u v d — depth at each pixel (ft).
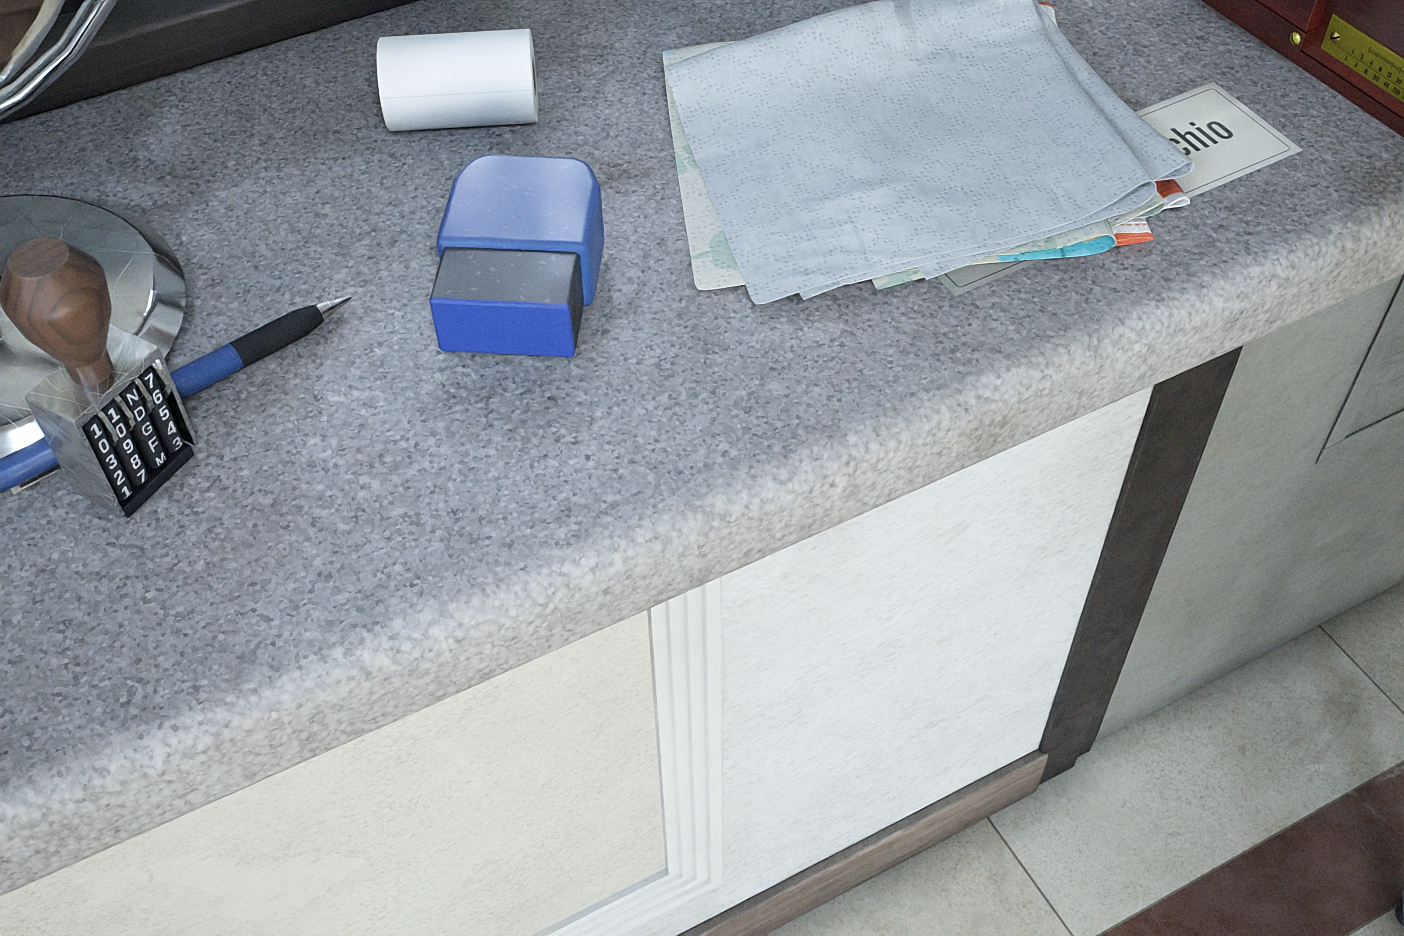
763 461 1.561
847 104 1.874
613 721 3.328
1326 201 1.810
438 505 1.529
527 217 1.664
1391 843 4.798
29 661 1.416
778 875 4.447
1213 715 5.104
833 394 1.619
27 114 1.940
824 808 4.263
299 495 1.540
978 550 3.618
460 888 3.525
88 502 1.538
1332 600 5.186
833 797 4.240
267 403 1.622
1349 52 1.898
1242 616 4.861
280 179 1.862
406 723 2.940
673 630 3.124
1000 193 1.759
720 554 1.577
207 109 1.955
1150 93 1.950
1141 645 4.605
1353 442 4.279
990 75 1.903
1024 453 3.396
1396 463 4.580
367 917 3.405
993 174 1.780
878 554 3.394
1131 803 4.899
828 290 1.723
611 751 3.419
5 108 1.498
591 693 3.199
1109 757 5.007
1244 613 4.851
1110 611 4.214
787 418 1.598
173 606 1.454
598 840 3.700
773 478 1.556
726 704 3.541
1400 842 4.800
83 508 1.533
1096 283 1.724
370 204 1.830
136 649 1.423
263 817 2.926
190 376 1.602
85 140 1.917
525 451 1.574
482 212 1.670
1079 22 2.053
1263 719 5.091
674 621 3.101
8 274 1.319
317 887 3.208
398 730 2.944
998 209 1.742
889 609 3.607
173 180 1.864
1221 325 1.757
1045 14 1.961
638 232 1.791
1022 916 4.660
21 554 1.496
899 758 4.275
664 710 3.363
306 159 1.887
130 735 1.365
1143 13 2.064
